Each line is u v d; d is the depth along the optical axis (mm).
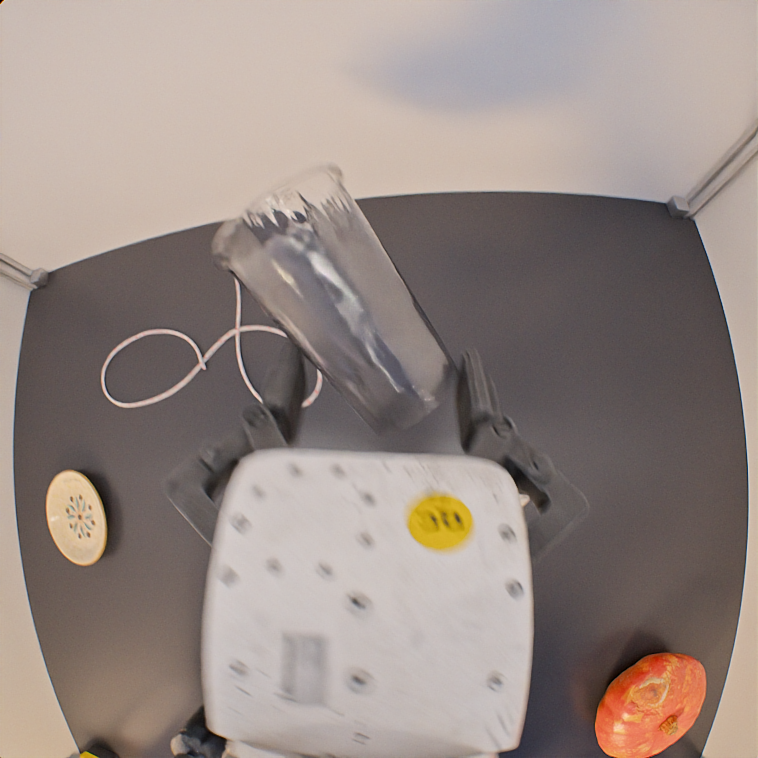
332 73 302
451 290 489
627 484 428
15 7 108
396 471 127
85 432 491
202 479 138
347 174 468
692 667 299
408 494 119
